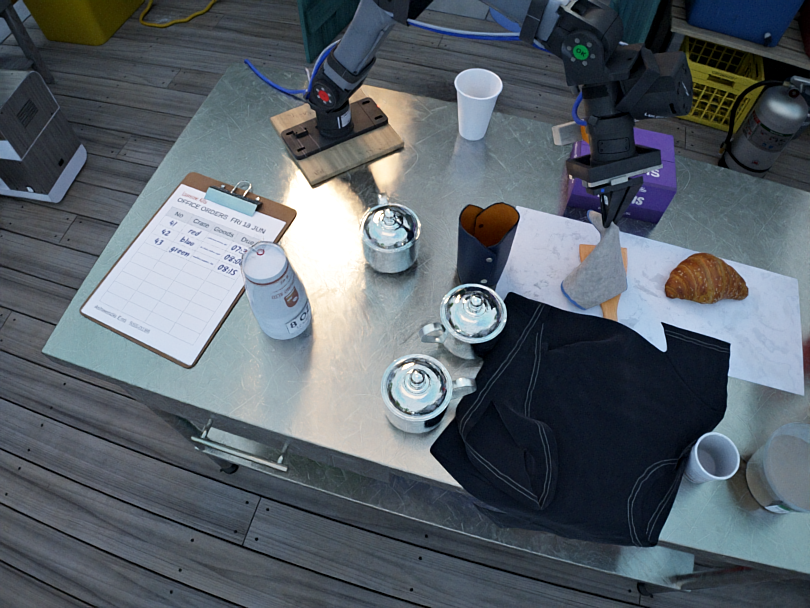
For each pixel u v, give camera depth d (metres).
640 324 0.838
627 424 0.753
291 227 0.918
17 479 1.529
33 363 1.713
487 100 0.924
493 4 0.618
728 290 0.834
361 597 1.411
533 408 0.769
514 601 1.410
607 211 0.750
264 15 2.610
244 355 0.806
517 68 2.426
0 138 1.682
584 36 0.577
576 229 0.923
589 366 0.794
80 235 1.960
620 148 0.663
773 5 1.774
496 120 1.047
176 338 0.813
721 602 1.399
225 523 1.495
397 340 0.822
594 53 0.586
